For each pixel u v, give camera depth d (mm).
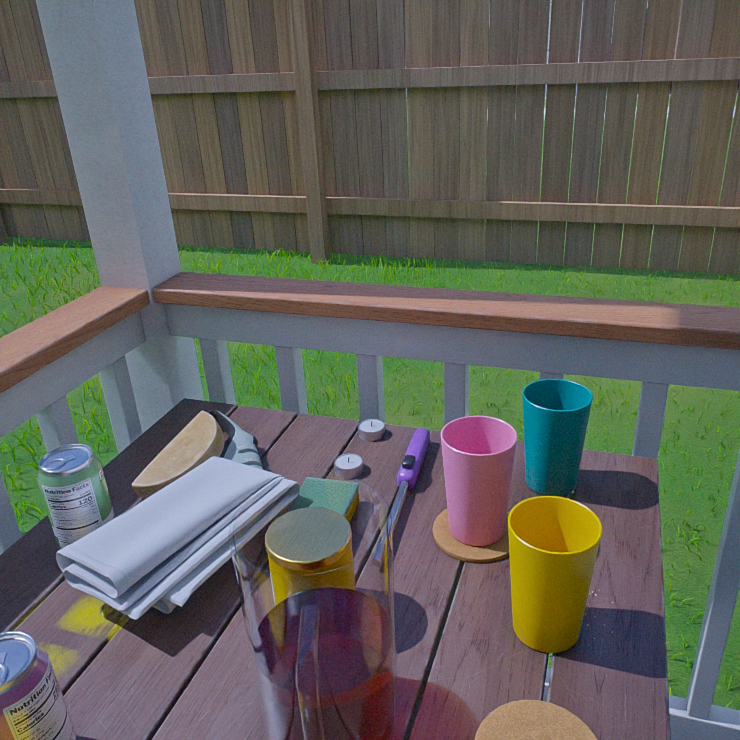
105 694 626
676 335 851
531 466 848
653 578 721
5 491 882
